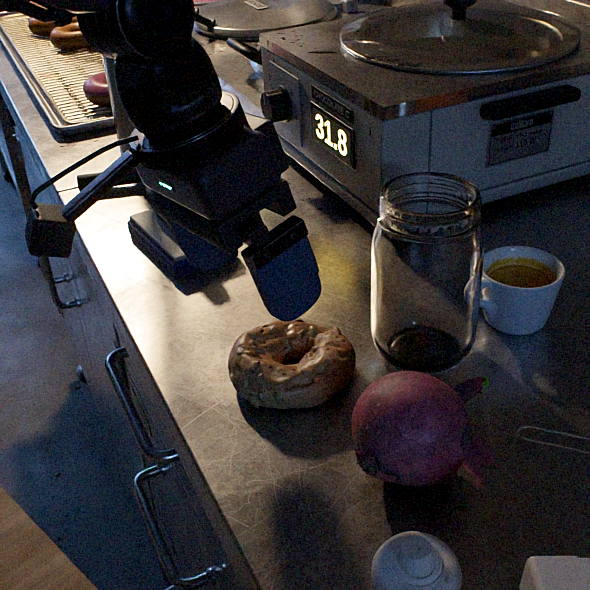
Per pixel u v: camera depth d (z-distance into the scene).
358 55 0.784
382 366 0.597
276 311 0.484
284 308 0.487
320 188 0.855
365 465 0.467
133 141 0.460
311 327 0.601
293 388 0.545
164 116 0.437
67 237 0.456
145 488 1.217
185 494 0.833
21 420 1.917
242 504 0.492
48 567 0.676
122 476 1.746
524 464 0.508
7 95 1.167
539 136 0.763
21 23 1.463
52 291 1.371
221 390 0.583
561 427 0.534
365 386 0.579
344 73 0.752
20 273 2.494
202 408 0.568
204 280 0.711
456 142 0.725
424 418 0.454
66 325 1.909
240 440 0.539
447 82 0.716
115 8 0.400
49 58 1.304
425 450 0.454
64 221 0.453
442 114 0.703
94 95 1.048
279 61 0.848
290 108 0.846
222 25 1.276
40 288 2.414
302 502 0.490
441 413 0.457
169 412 0.567
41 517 1.660
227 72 1.131
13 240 2.677
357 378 0.587
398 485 0.498
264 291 0.472
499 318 0.613
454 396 0.472
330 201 0.828
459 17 0.813
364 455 0.466
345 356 0.568
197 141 0.441
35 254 0.455
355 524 0.474
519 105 0.709
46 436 1.865
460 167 0.742
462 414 0.466
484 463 0.509
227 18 1.297
